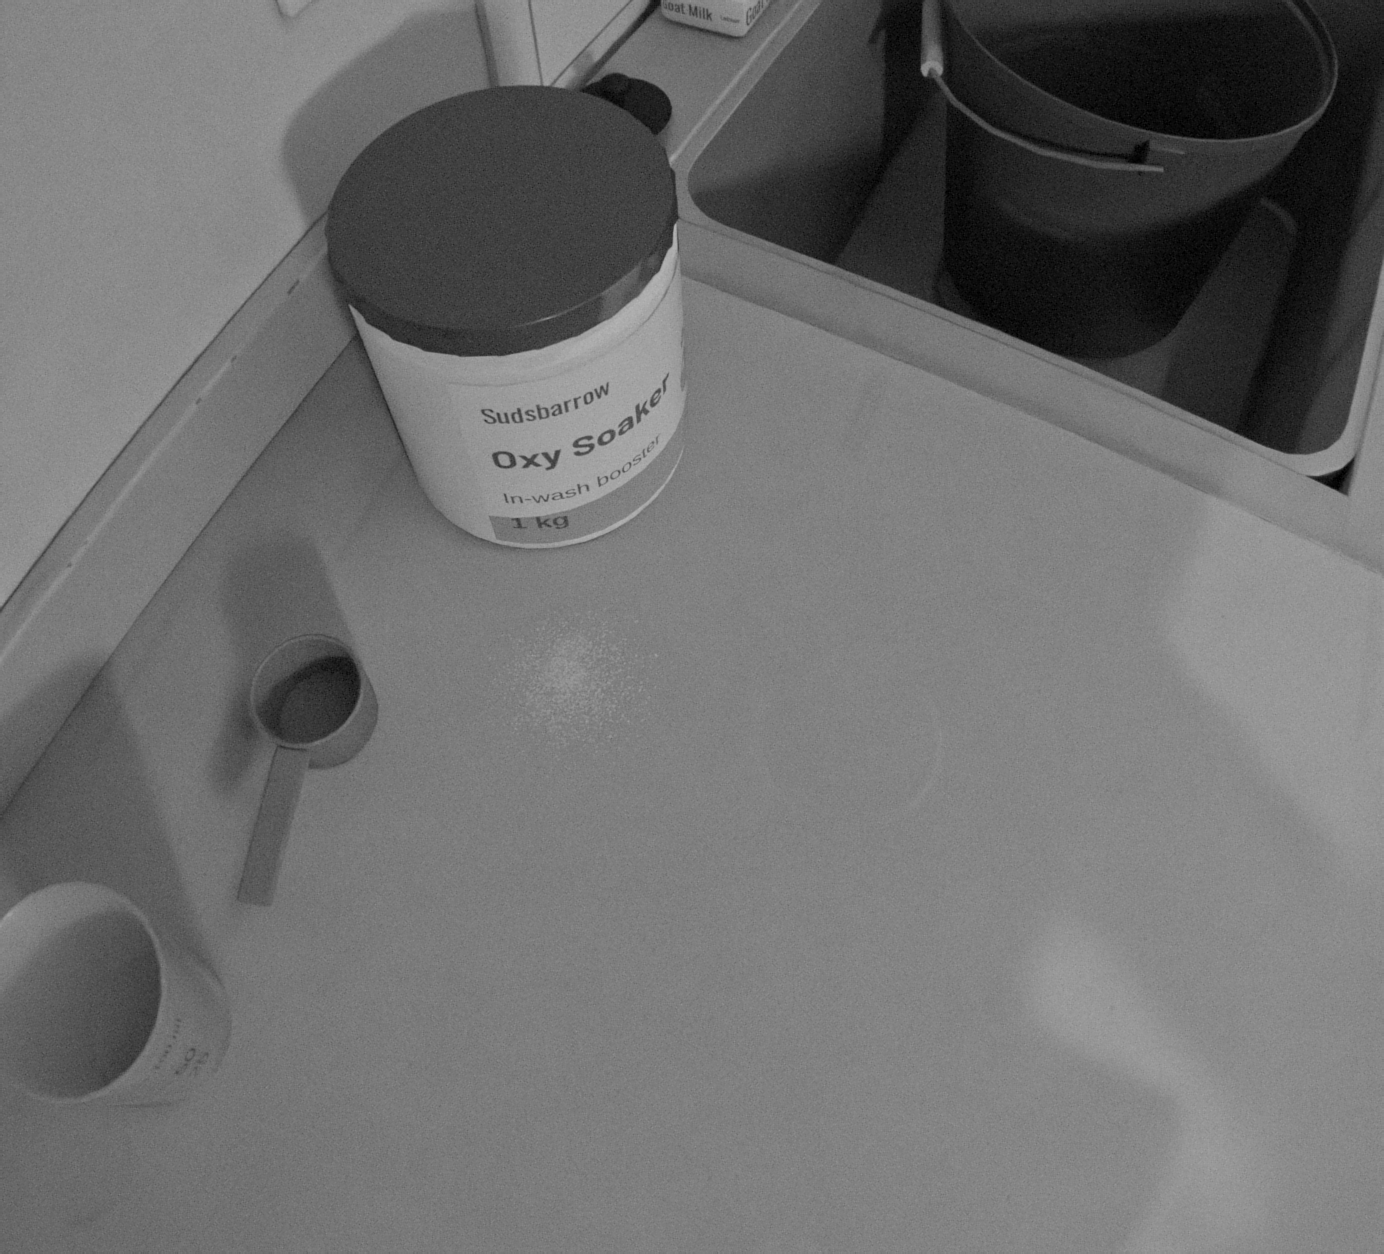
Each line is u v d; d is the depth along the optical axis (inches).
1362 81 31.96
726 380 21.73
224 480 20.62
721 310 22.46
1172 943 17.05
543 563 20.19
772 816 18.17
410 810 18.36
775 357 21.93
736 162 27.22
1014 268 32.42
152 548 19.52
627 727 18.87
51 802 18.53
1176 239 29.22
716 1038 16.74
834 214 35.52
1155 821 17.89
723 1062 16.59
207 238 18.44
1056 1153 15.81
